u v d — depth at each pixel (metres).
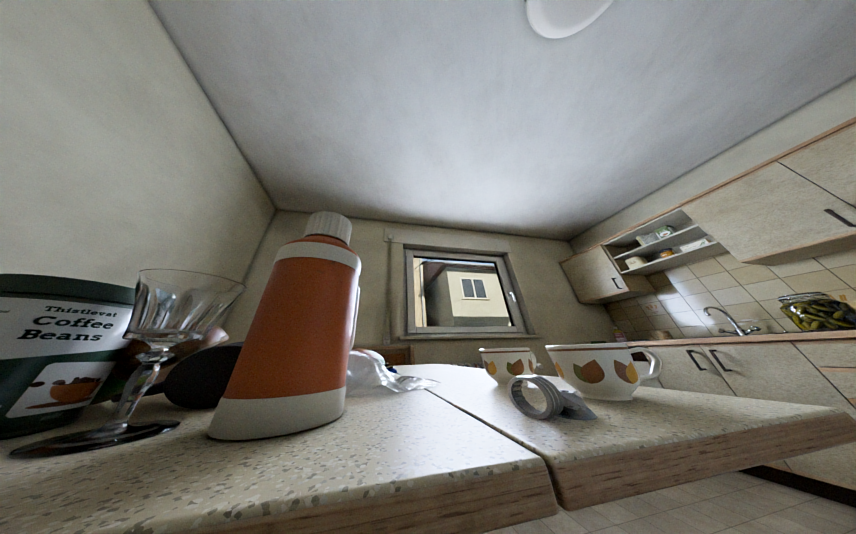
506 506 0.087
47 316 0.175
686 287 1.680
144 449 0.125
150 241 0.904
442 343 1.656
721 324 1.499
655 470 0.107
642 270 1.817
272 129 1.300
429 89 1.130
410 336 1.574
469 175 1.686
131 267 0.841
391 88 1.120
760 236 1.197
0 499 0.082
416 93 1.145
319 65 1.023
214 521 0.070
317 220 0.259
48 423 0.167
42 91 0.591
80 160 0.676
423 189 1.814
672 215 1.611
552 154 1.529
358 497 0.080
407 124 1.298
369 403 0.227
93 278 0.730
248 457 0.111
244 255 1.562
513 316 2.029
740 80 1.136
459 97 1.170
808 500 0.879
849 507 0.835
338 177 1.664
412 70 1.052
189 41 0.932
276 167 1.559
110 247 0.770
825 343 0.882
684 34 0.961
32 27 0.566
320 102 1.171
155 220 0.918
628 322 2.039
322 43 0.951
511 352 0.314
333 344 0.185
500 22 0.908
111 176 0.756
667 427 0.133
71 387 0.179
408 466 0.096
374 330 1.594
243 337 1.383
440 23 0.905
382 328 1.615
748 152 1.448
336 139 1.373
